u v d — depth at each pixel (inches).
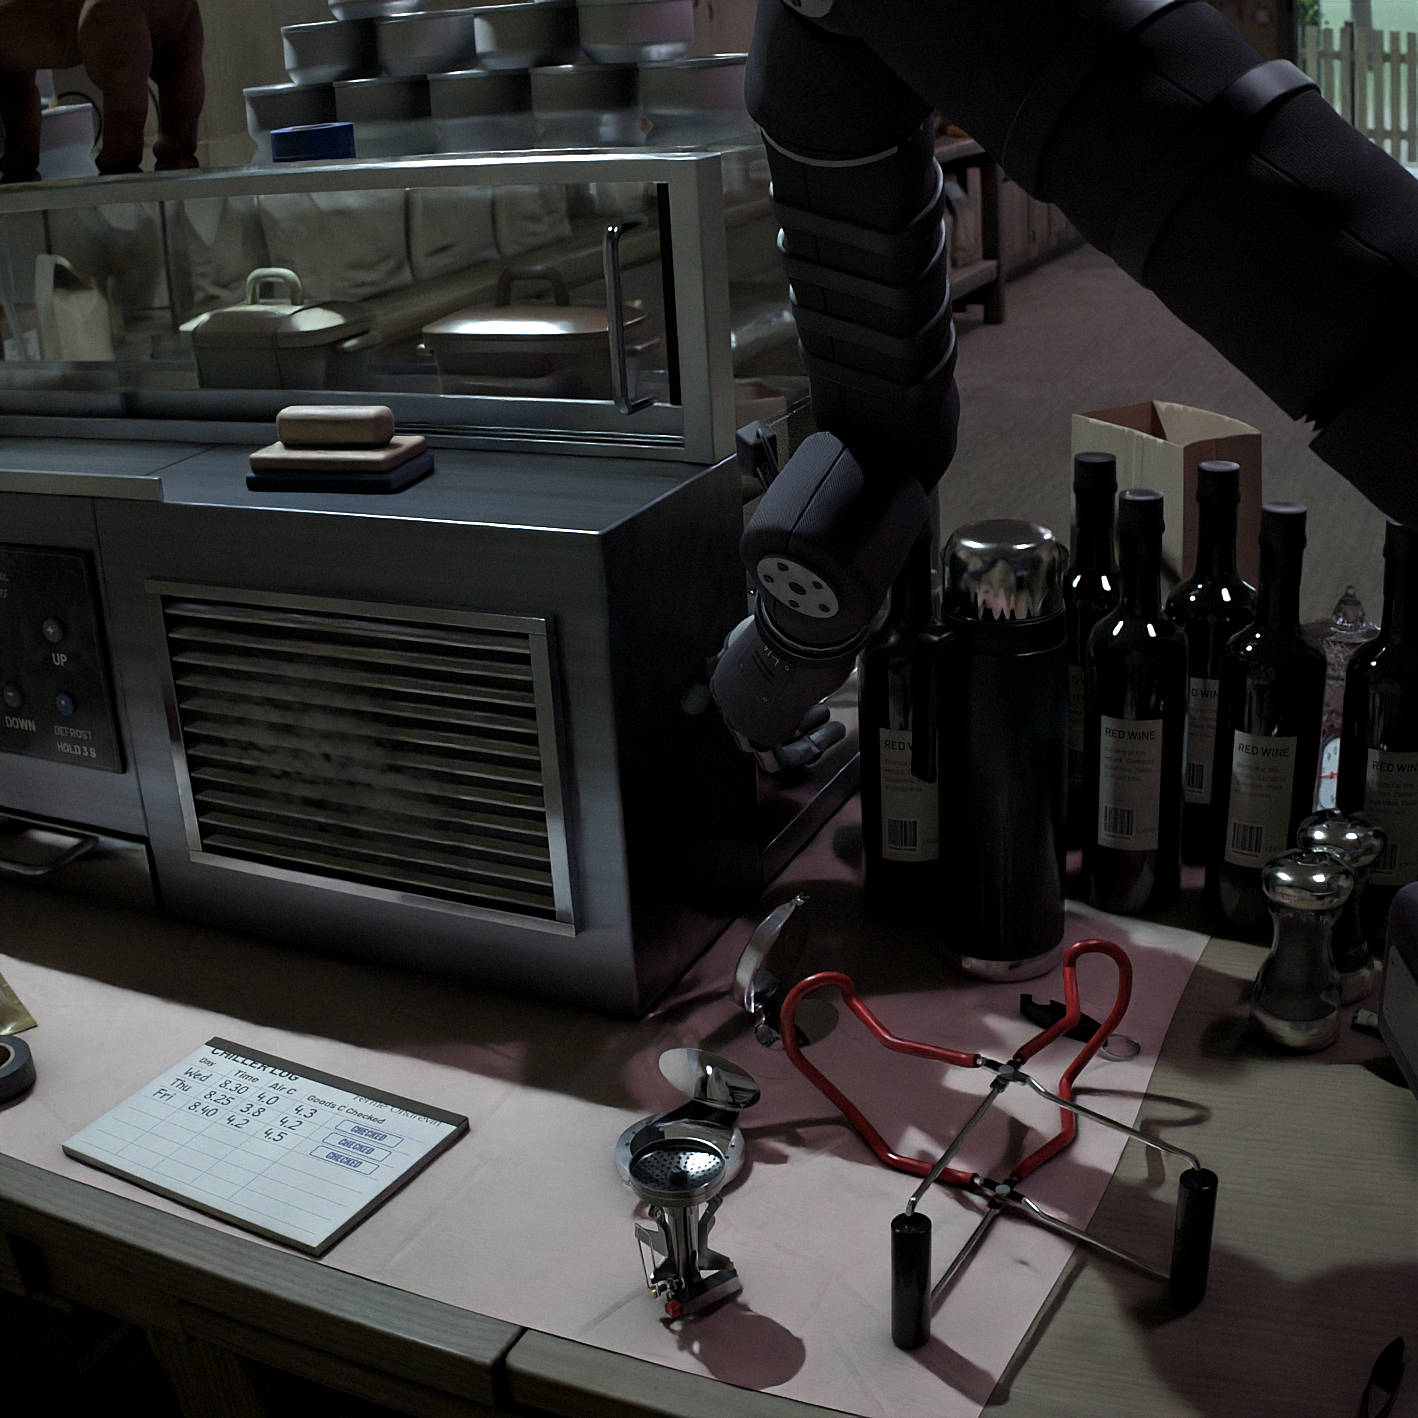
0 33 55.61
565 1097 45.37
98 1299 44.88
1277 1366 34.39
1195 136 22.94
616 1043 47.61
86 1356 63.69
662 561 46.49
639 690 46.10
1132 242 23.94
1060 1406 34.01
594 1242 39.85
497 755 46.77
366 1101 44.96
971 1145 42.48
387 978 51.29
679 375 49.24
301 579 47.70
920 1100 44.37
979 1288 37.58
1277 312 22.95
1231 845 50.14
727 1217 40.48
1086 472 52.87
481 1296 38.22
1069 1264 38.12
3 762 55.49
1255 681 48.19
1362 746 47.67
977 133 25.33
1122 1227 39.15
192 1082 45.95
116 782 53.45
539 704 45.27
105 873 54.86
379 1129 43.80
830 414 37.39
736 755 51.81
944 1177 41.06
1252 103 22.76
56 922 55.13
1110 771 50.90
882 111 28.68
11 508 51.55
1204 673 52.52
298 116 57.36
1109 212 24.10
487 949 49.35
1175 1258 36.25
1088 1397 34.17
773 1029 47.80
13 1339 60.10
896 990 49.30
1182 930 51.24
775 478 37.61
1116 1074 44.77
